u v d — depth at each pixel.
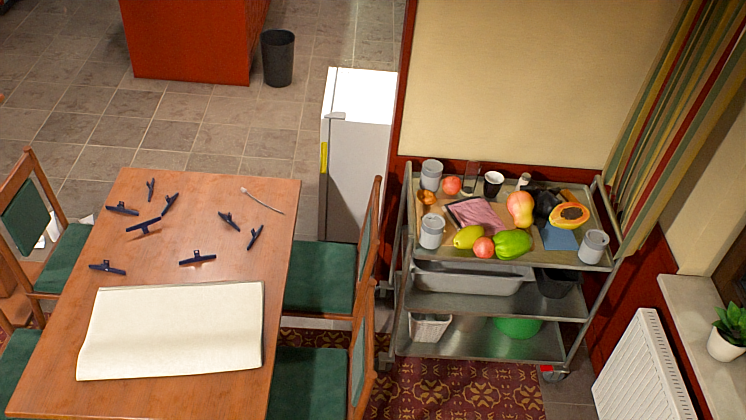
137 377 2.081
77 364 2.059
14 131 4.120
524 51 2.455
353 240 3.619
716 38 1.969
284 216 2.694
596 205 3.004
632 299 2.816
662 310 2.549
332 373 2.479
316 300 2.731
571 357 2.940
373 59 5.158
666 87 2.252
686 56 2.118
